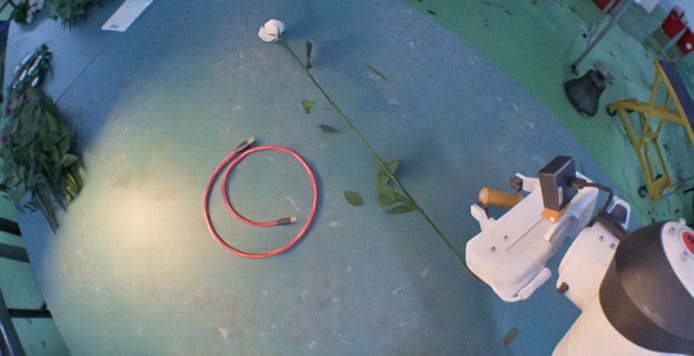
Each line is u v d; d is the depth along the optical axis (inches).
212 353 15.29
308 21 22.95
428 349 15.53
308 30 22.59
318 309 16.33
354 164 18.99
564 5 72.14
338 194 18.40
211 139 19.52
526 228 11.00
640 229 4.50
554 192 9.00
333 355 15.48
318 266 17.09
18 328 37.90
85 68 22.51
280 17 23.16
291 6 23.63
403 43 22.23
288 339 15.75
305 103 17.73
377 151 19.27
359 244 17.49
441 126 19.90
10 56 25.91
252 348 15.51
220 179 18.65
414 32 22.69
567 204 9.48
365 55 21.73
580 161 19.33
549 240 10.11
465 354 15.33
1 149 14.69
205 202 17.91
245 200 18.24
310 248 17.41
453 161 19.12
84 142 19.65
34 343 37.56
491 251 10.90
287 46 20.34
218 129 19.75
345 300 16.50
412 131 19.74
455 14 64.85
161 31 23.26
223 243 17.20
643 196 48.64
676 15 67.03
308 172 18.82
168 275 16.68
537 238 10.48
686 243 2.91
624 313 3.73
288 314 16.21
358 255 17.30
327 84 20.84
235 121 19.93
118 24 24.20
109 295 15.99
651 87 63.74
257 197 18.31
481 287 16.62
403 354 15.47
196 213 17.95
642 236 4.16
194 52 22.10
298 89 20.71
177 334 15.53
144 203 18.09
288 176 18.73
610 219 7.41
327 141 19.46
